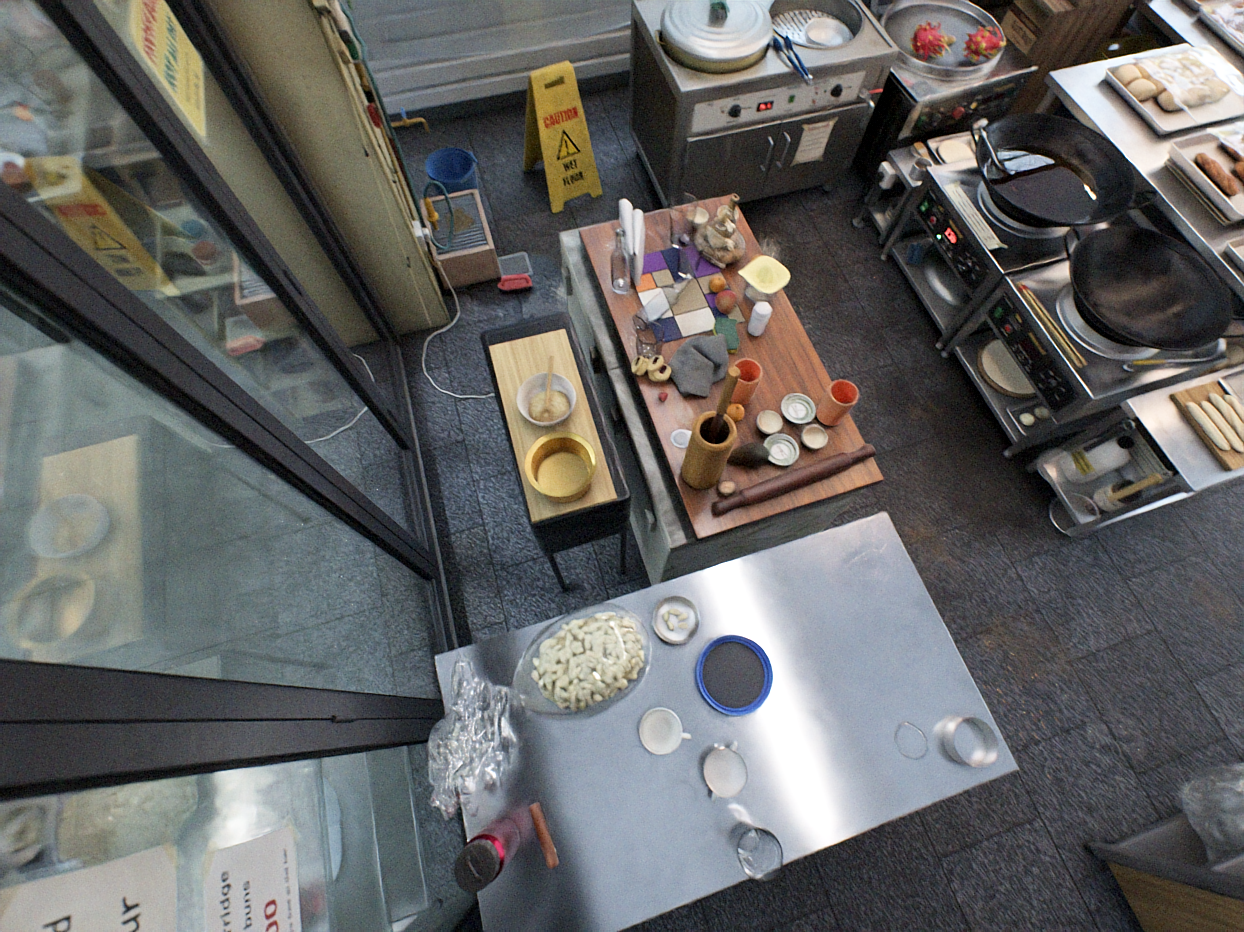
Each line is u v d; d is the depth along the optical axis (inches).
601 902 47.82
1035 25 113.99
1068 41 113.67
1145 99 96.75
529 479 54.91
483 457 98.58
